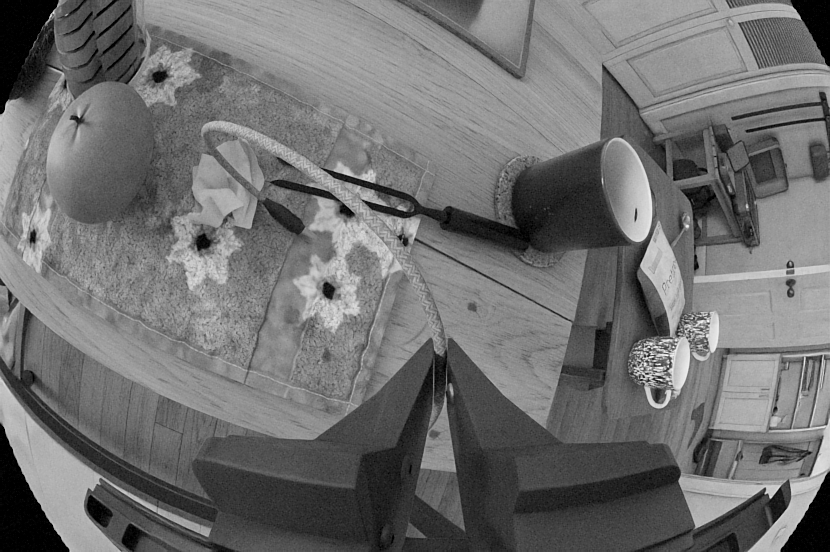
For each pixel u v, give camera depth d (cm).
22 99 9.1
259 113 21.4
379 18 26.6
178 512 21.3
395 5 27.5
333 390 23.0
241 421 20.1
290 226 21.4
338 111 24.2
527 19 35.6
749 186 181.7
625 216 28.7
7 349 38.2
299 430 21.9
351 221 24.3
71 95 12.9
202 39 19.3
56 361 55.0
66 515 11.8
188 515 21.9
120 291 16.4
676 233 69.4
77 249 14.7
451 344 11.7
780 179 166.5
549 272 34.1
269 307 21.3
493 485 5.9
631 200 28.4
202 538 5.1
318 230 23.2
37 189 12.3
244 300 20.6
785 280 104.5
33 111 10.9
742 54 113.6
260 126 21.4
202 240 19.4
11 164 9.9
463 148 29.9
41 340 52.2
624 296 54.9
